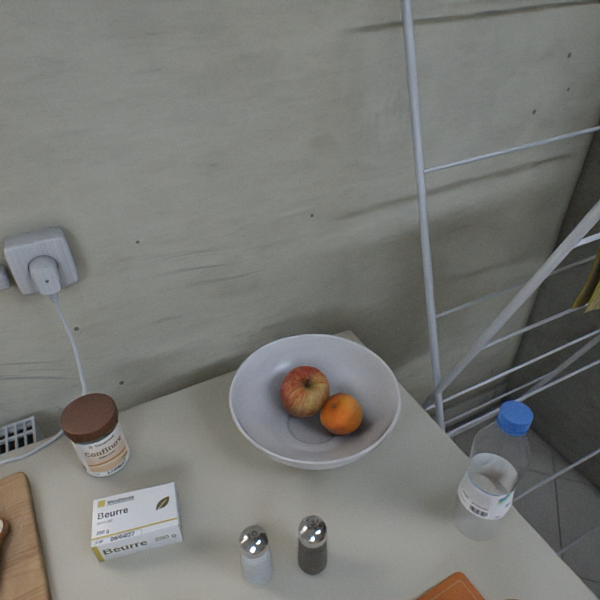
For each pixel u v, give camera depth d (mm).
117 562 616
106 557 613
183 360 982
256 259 927
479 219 1157
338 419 709
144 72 667
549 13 920
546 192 1217
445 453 730
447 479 696
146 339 913
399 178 976
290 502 674
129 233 784
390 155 935
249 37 704
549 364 1502
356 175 924
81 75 636
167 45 662
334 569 603
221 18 674
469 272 1255
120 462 710
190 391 837
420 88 882
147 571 606
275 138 808
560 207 1279
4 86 606
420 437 753
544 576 592
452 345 1412
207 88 716
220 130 759
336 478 701
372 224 1012
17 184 673
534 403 1607
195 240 845
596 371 1360
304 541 553
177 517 619
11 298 756
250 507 669
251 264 928
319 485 693
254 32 703
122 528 610
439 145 976
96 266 790
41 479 710
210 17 667
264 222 889
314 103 805
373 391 769
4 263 722
